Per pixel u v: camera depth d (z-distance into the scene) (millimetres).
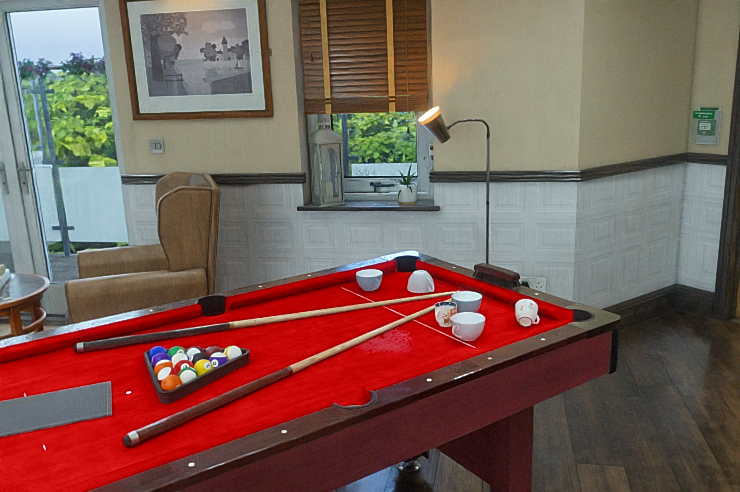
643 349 3596
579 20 3257
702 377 3250
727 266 3863
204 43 3638
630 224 3779
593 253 3637
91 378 1720
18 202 4278
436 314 1947
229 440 1324
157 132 3831
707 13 3730
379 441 1461
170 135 3820
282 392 1603
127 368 1773
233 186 3824
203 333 1991
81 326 1989
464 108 3467
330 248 3804
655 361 3445
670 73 3730
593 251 3633
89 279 3070
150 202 3951
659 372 3320
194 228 3164
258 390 1618
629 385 3197
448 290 2307
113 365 1795
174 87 3734
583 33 3269
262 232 3860
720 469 2509
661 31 3614
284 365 1753
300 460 1350
